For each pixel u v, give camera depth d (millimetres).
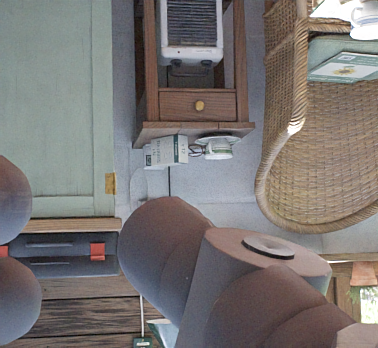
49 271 1792
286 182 2305
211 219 2359
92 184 1821
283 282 80
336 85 2361
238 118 2039
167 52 2086
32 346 2205
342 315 72
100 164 1823
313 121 2354
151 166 2229
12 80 1819
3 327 114
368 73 2090
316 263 92
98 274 1813
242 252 88
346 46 1892
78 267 1806
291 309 75
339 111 2358
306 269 88
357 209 2340
